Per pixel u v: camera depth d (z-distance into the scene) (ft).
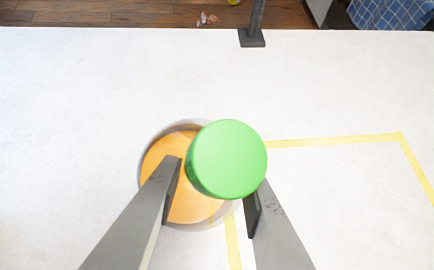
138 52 1.765
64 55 1.674
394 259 1.221
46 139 1.348
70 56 1.675
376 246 1.244
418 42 2.209
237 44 1.927
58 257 1.073
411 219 1.339
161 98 1.576
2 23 5.595
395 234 1.287
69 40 1.752
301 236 1.230
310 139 1.537
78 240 1.114
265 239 0.284
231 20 6.577
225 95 1.647
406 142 1.608
